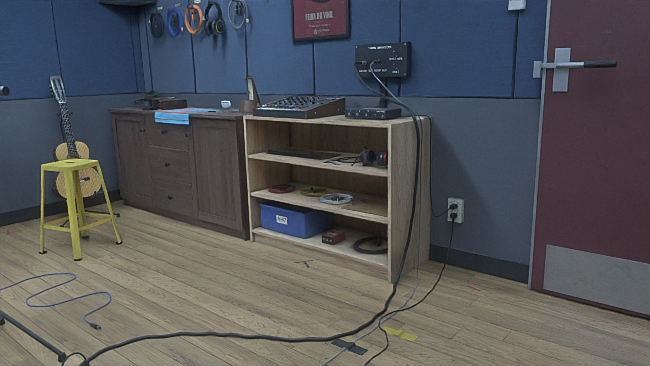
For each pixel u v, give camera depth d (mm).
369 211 2627
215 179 3282
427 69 2620
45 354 1965
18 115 3674
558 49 2120
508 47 2334
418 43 2626
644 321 2094
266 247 3092
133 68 4304
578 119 2123
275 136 3224
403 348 1940
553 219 2266
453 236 2700
